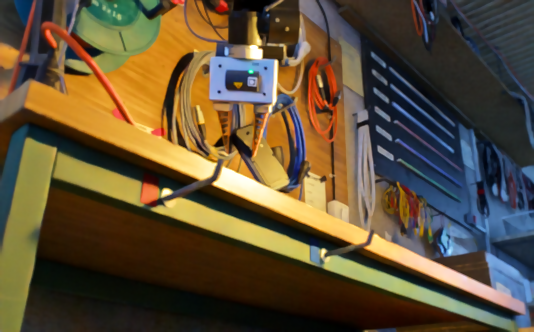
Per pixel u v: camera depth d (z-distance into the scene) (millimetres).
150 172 592
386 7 2164
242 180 671
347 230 824
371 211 1861
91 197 547
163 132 1272
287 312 1373
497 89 2683
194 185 570
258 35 889
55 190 652
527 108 2726
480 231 2757
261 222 711
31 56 805
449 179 2567
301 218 744
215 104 916
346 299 1212
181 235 806
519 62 2920
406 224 2148
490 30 2686
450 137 2736
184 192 580
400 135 2289
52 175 504
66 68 1118
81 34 1001
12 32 1047
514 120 2954
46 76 626
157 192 590
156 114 1273
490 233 2862
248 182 679
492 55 2868
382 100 2244
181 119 1271
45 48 808
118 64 1172
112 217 738
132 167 575
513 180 3106
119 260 941
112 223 761
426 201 2182
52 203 693
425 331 1581
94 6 1041
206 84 1434
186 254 899
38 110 486
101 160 548
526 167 3771
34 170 489
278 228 734
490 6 2529
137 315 1115
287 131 1661
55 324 981
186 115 1274
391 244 918
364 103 2144
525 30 2680
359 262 866
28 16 1035
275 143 1598
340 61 2043
